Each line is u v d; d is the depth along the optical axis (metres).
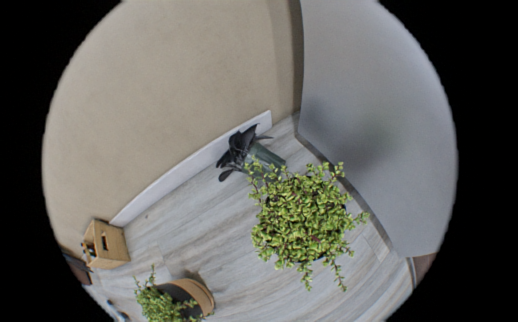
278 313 0.185
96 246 0.159
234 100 0.354
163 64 0.176
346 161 0.273
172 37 0.138
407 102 0.066
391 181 0.155
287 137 0.487
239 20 0.168
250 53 0.258
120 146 0.229
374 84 0.109
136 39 0.089
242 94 0.352
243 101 0.373
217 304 0.222
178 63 0.194
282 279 0.253
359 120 0.181
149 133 0.271
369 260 0.200
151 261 0.310
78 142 0.109
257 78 0.332
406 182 0.114
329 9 0.060
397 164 0.130
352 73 0.134
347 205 0.319
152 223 0.396
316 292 0.204
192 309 0.139
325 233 0.163
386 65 0.065
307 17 0.105
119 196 0.312
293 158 0.437
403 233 0.118
